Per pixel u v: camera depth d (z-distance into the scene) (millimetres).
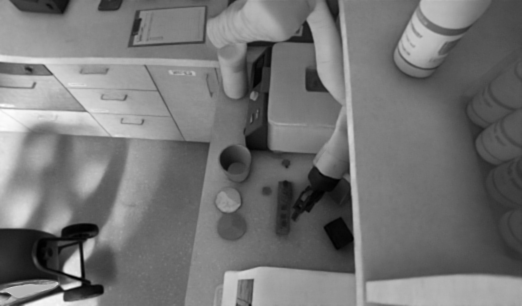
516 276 278
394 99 364
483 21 414
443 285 154
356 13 428
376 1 439
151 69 1286
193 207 1853
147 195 1897
